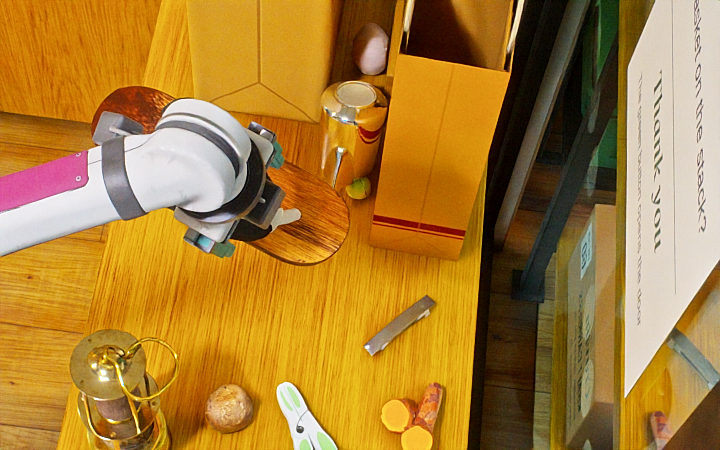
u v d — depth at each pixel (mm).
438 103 1114
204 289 1328
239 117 1432
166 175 786
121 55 2125
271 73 1360
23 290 2251
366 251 1361
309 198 1095
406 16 1064
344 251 1360
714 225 761
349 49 1487
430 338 1318
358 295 1336
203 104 796
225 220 879
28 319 2225
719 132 775
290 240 1083
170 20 1490
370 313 1327
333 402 1277
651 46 1000
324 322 1319
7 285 2254
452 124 1139
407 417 1248
